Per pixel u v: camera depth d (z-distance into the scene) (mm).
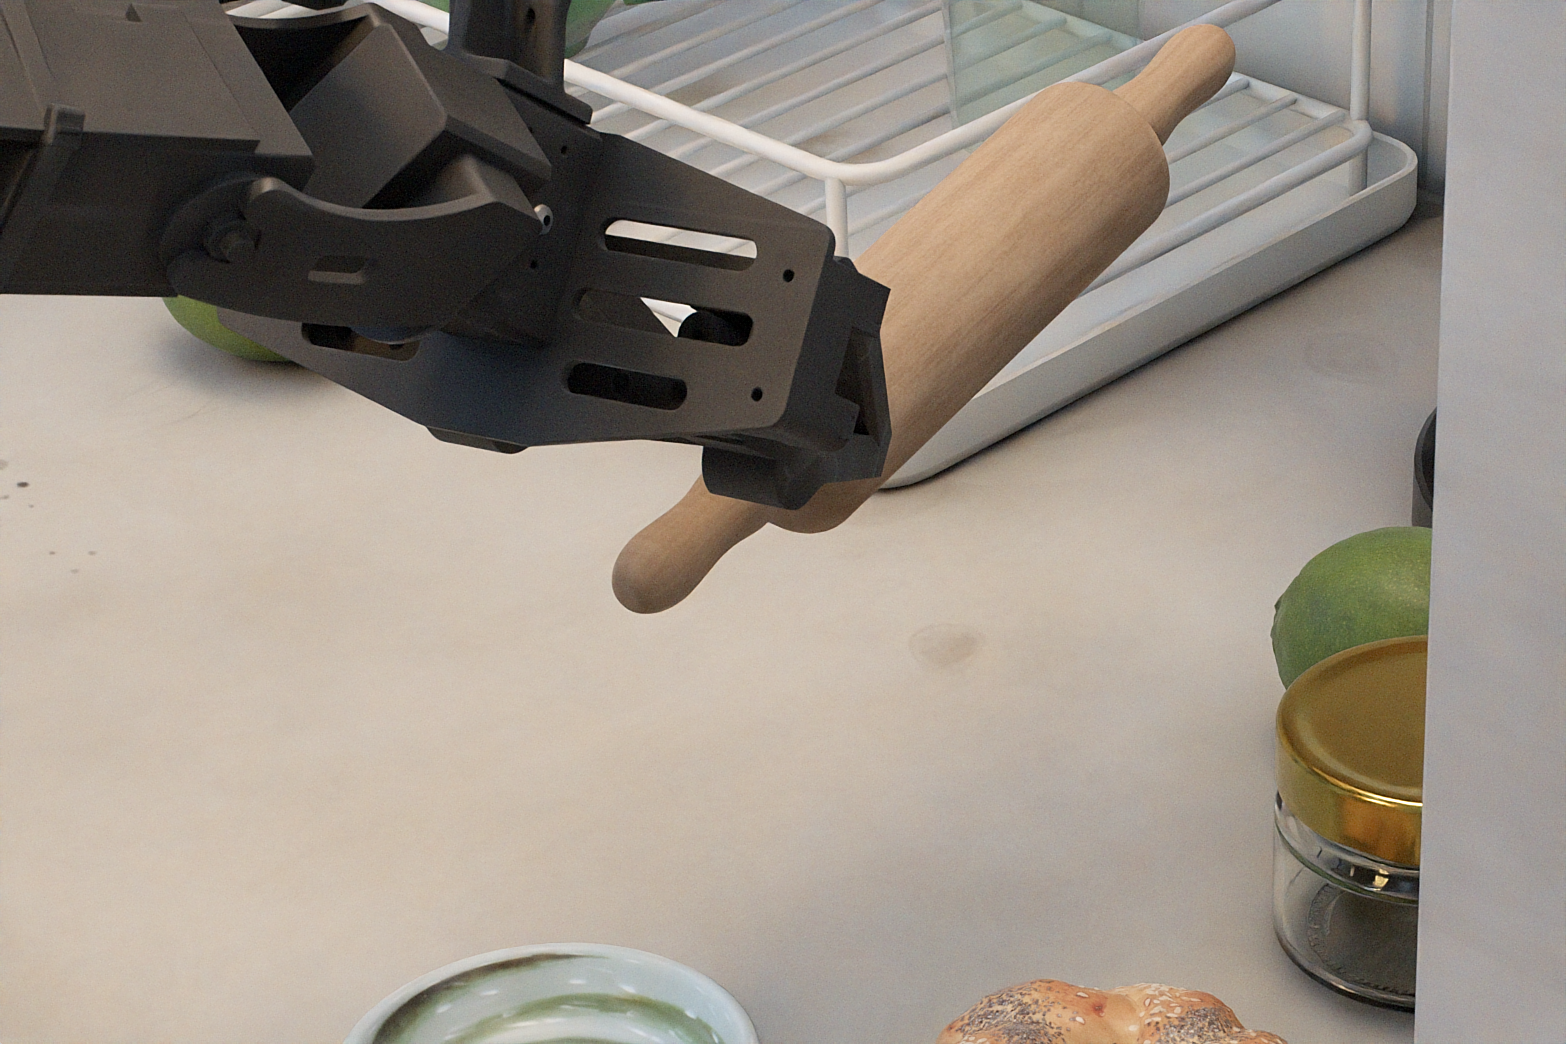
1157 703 1185
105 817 1142
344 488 1291
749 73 1532
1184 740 1169
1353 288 1395
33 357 1362
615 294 984
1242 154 1472
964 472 1296
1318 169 1401
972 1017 1023
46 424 1325
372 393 925
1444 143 1442
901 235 1026
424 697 1191
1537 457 778
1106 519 1271
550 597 1236
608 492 1287
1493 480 788
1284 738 1051
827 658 1206
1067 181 1043
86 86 788
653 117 1502
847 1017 1064
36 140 775
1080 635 1215
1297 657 1133
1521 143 752
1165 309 1345
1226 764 1158
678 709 1185
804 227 878
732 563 1251
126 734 1177
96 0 813
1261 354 1358
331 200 849
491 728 1177
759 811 1141
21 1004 1073
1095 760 1161
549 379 903
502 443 964
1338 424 1318
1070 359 1318
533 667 1204
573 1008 1045
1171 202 1376
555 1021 1043
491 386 910
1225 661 1203
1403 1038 1054
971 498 1282
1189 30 1099
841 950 1088
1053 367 1313
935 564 1250
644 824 1137
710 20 1572
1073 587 1238
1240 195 1380
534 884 1114
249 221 810
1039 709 1183
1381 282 1399
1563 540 782
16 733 1178
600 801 1146
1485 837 826
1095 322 1368
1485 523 793
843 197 1250
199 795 1151
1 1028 1064
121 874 1120
